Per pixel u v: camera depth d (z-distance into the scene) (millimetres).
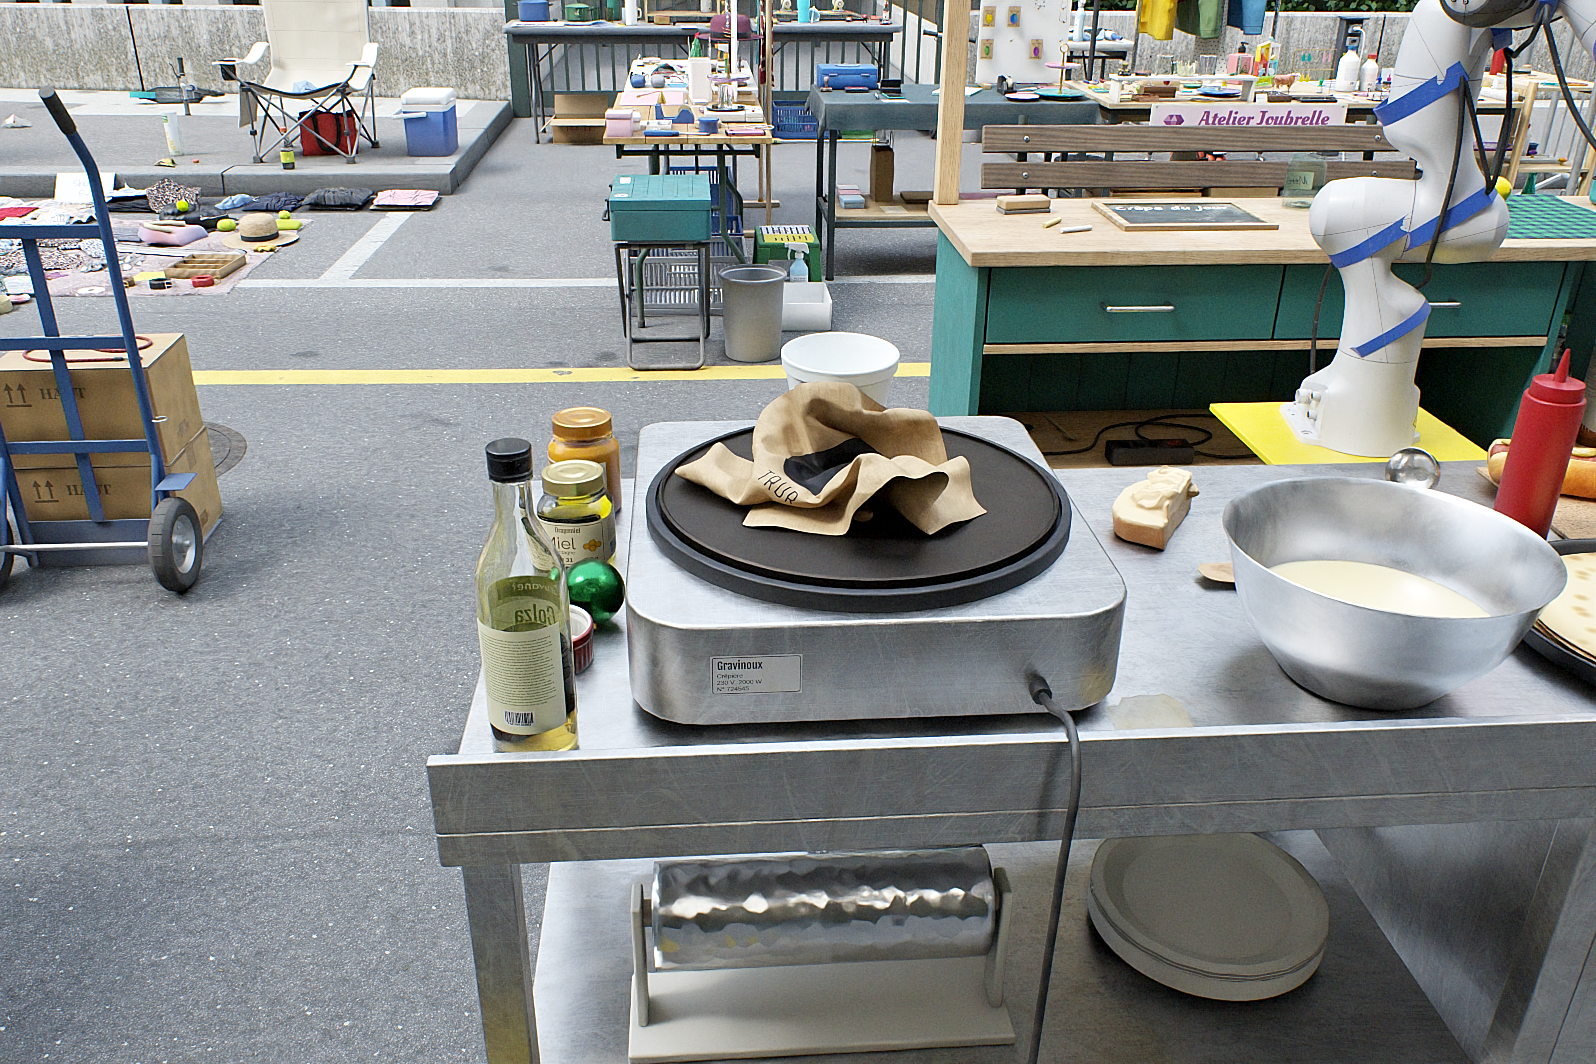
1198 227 2439
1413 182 1794
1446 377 2798
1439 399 2826
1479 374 2680
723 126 4818
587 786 895
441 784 885
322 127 7457
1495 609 1087
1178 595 1229
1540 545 1057
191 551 3076
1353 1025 1201
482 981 980
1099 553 1078
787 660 980
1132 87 5823
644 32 8386
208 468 3326
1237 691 1079
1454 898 1250
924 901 1120
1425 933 1302
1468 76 1683
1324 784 945
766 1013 1192
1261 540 1157
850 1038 1167
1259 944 1248
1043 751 912
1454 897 1250
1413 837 1320
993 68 5738
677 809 910
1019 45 5704
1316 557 1179
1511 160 5641
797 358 1199
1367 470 1508
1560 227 2493
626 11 8461
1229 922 1274
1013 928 1311
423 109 7405
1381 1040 1186
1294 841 1438
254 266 5715
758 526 1077
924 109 5299
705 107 5001
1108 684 1037
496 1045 1010
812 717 1005
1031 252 2292
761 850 931
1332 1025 1201
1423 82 1704
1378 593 1124
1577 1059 1117
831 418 1132
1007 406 2858
